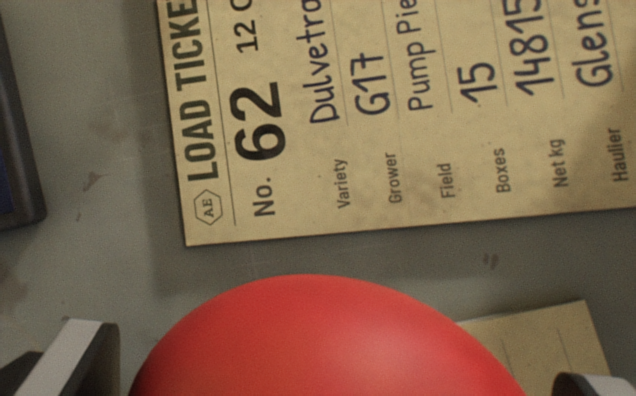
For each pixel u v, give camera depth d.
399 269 0.198
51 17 0.231
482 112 0.191
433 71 0.195
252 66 0.208
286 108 0.205
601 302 0.185
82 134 0.225
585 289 0.186
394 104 0.197
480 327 0.188
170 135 0.218
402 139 0.196
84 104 0.226
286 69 0.205
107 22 0.225
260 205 0.205
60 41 0.229
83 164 0.225
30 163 0.222
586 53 0.185
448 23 0.194
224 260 0.211
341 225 0.199
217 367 0.070
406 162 0.195
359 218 0.198
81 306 0.222
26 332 0.227
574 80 0.185
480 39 0.192
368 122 0.198
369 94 0.199
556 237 0.188
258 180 0.206
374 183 0.197
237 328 0.073
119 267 0.220
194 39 0.213
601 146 0.183
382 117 0.198
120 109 0.222
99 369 0.082
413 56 0.196
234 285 0.210
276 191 0.204
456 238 0.195
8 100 0.220
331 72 0.202
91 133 0.225
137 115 0.221
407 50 0.197
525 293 0.189
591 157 0.183
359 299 0.074
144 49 0.222
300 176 0.203
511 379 0.073
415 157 0.195
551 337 0.183
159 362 0.078
